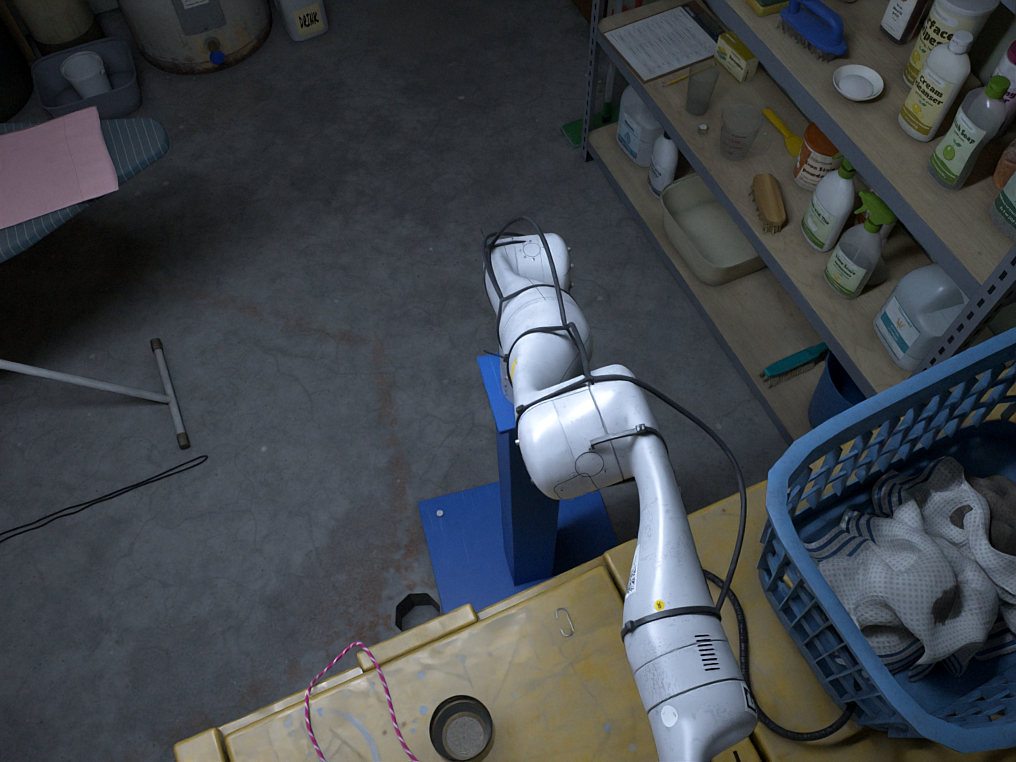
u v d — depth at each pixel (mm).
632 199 2583
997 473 1229
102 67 2850
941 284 1627
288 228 2674
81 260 2624
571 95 2953
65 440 2315
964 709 1011
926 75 1449
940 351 1524
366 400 2365
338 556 2144
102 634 2053
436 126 2887
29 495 2236
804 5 1621
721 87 2216
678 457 2267
